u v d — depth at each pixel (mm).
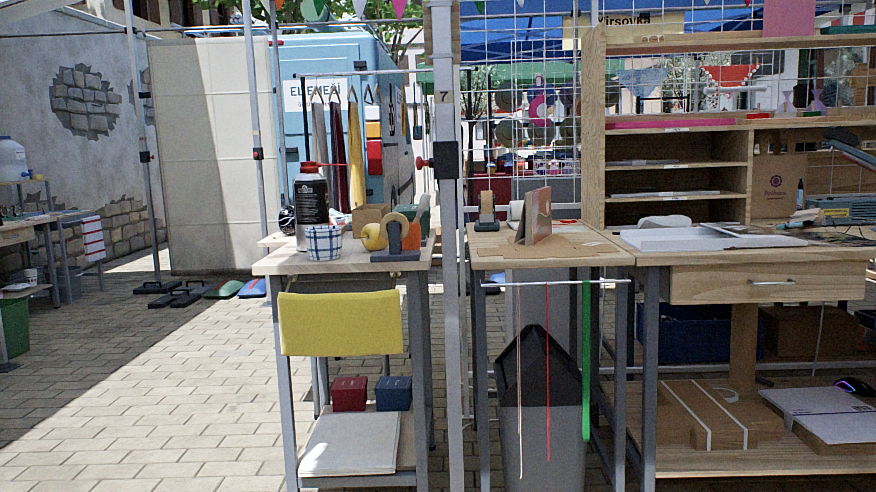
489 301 4182
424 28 1364
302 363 3125
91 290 4960
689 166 1922
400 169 6844
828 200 1883
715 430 1762
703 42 1977
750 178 1924
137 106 4653
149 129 7092
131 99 6758
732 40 1974
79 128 5775
